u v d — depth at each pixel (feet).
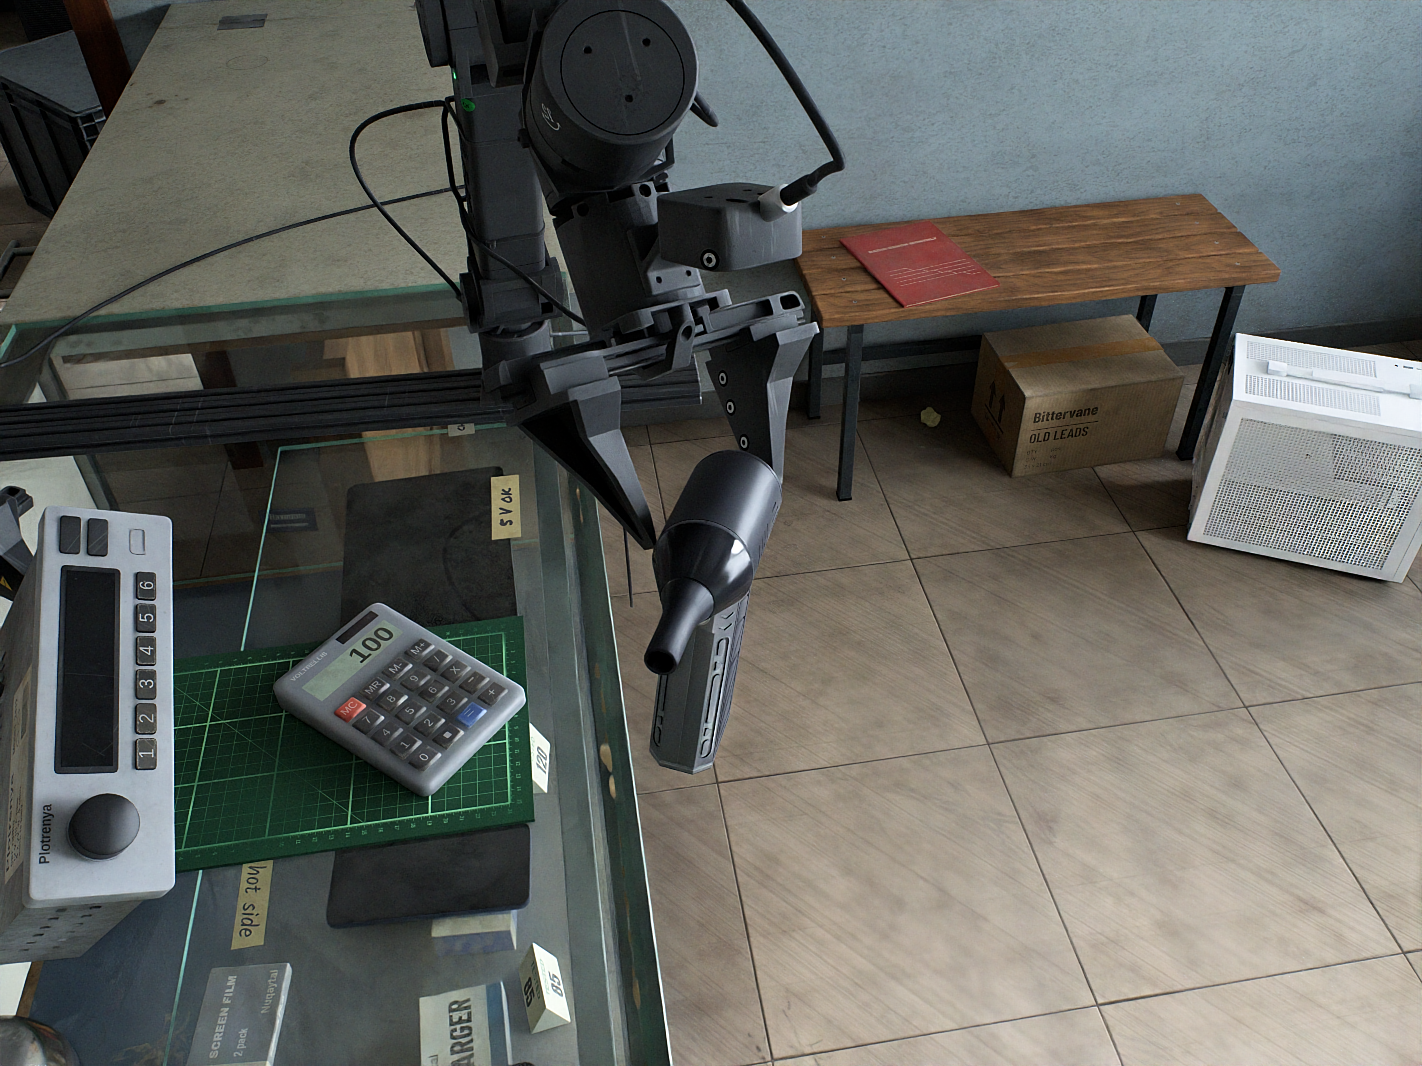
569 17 1.492
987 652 6.969
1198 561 7.519
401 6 6.312
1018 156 7.813
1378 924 5.632
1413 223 8.673
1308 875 5.834
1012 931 5.636
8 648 2.120
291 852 2.403
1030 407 7.776
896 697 6.725
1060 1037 5.252
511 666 2.770
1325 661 6.874
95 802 1.703
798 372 8.652
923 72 7.339
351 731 2.566
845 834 6.055
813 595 7.351
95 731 1.783
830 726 6.577
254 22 6.146
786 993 5.426
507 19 1.689
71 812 1.718
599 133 1.499
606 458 1.682
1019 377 7.875
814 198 7.773
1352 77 7.832
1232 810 6.123
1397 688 6.717
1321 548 7.483
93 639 1.841
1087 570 7.473
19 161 11.107
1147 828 6.051
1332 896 5.746
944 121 7.571
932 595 7.330
